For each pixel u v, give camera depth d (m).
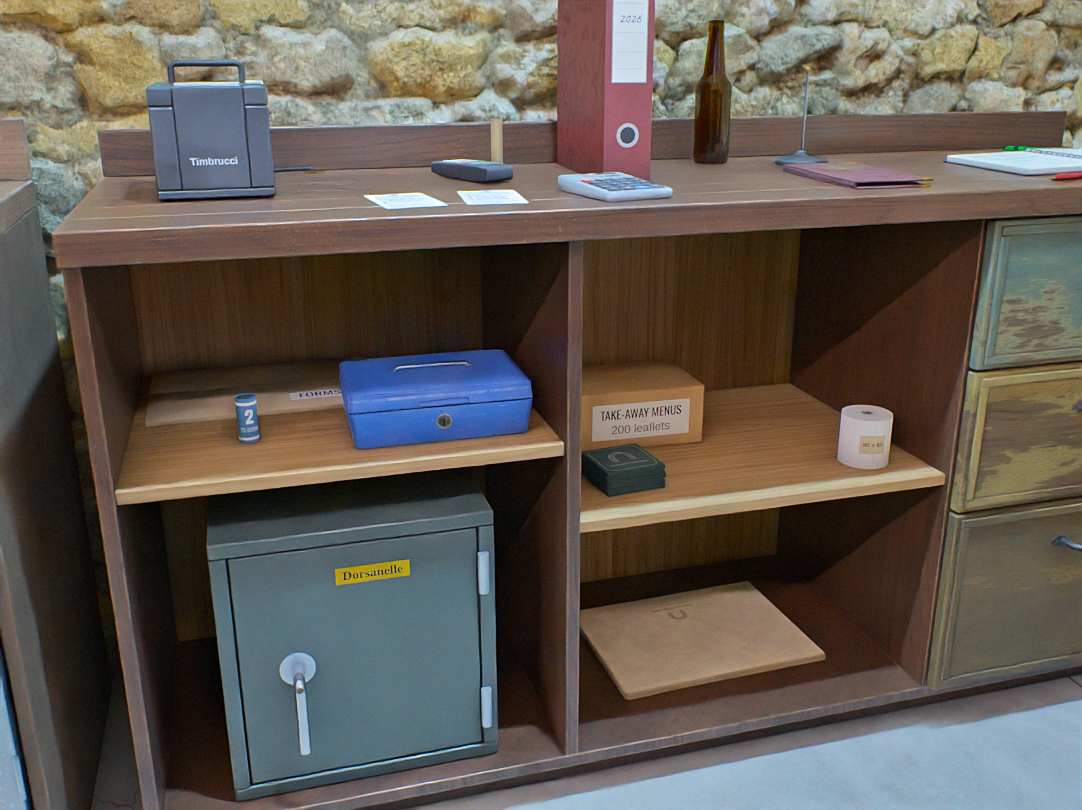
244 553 1.343
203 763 1.533
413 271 1.765
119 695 1.831
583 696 1.691
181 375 1.670
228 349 1.717
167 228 1.136
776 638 1.835
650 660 1.769
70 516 1.609
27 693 1.240
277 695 1.421
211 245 1.154
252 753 1.438
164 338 1.682
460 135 1.714
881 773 1.630
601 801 1.570
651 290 1.902
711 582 2.053
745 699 1.682
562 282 1.345
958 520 1.598
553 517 1.491
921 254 1.612
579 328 1.343
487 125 1.722
